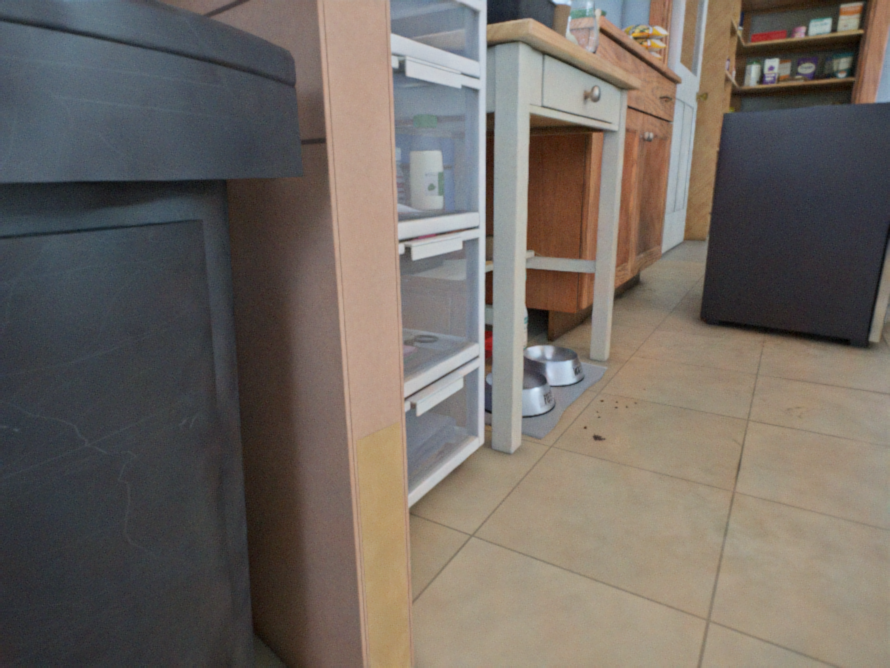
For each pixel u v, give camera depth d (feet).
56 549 0.755
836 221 5.014
